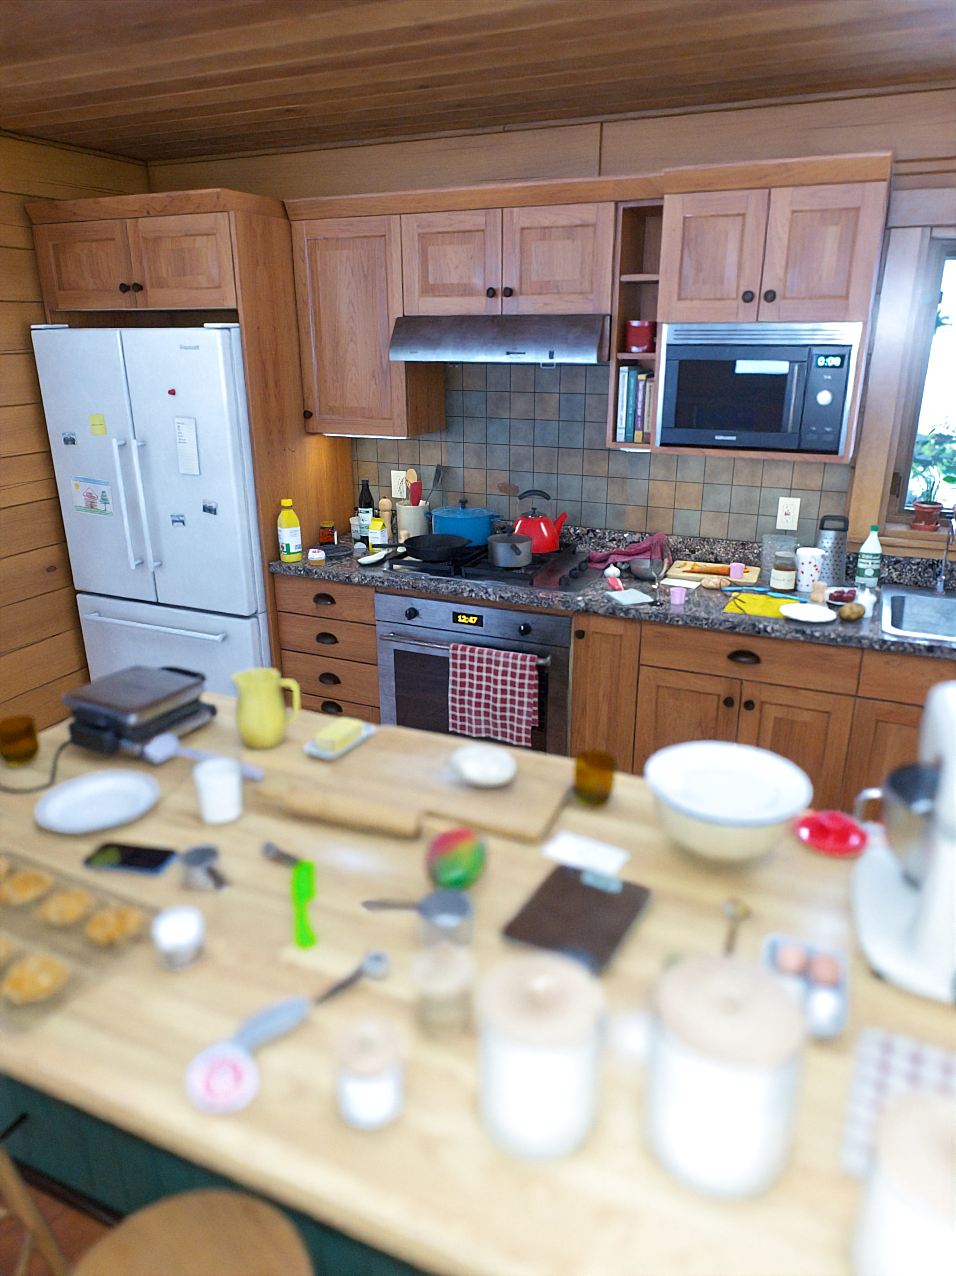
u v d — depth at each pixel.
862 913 1.279
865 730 2.630
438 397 3.446
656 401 2.791
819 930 1.290
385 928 1.300
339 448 3.674
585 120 2.982
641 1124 0.979
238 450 3.123
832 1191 0.902
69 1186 1.672
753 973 0.946
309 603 3.344
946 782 1.095
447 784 1.662
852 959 1.232
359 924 1.309
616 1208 0.886
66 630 3.676
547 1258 0.839
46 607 3.569
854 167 2.347
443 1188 0.908
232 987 1.185
